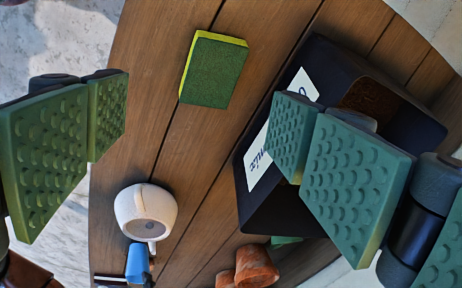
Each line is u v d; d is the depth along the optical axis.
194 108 0.433
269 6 0.343
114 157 0.468
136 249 0.652
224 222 0.666
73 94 0.052
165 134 0.468
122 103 0.095
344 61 0.295
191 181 0.546
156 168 0.505
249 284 0.759
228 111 0.449
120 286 0.786
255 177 0.413
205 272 0.867
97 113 0.070
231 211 0.639
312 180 0.071
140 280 0.641
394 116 0.467
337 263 0.721
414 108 0.429
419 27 0.611
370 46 0.407
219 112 0.448
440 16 0.548
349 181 0.054
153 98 0.406
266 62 0.401
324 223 0.063
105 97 0.074
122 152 0.464
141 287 0.908
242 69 0.403
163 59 0.368
